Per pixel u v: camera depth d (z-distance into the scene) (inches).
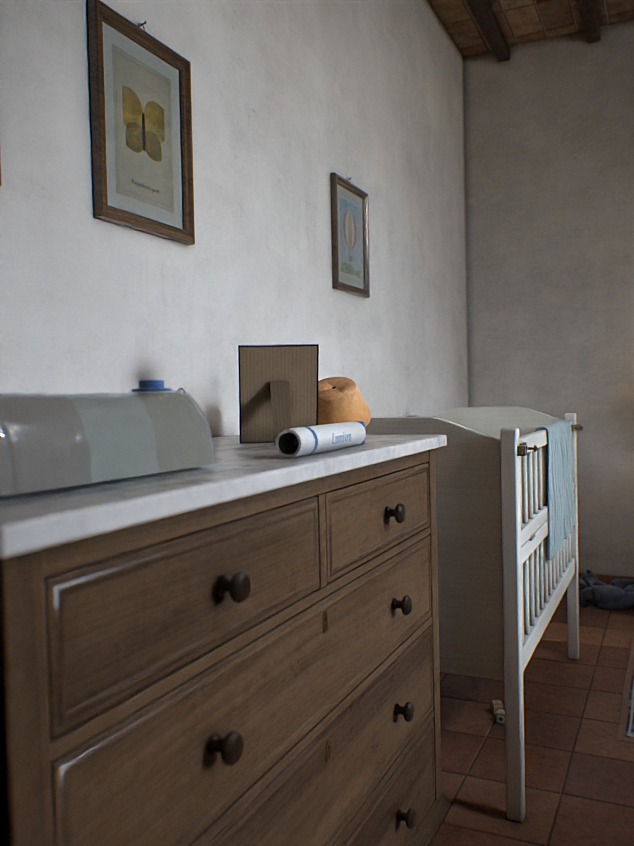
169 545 31.52
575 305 154.93
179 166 67.75
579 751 86.17
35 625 24.75
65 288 55.17
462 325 160.78
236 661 36.14
